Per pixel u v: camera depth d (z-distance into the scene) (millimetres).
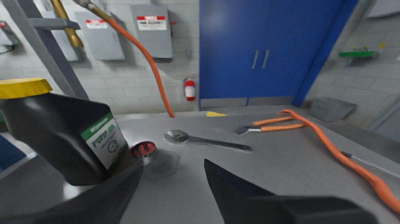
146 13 1285
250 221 53
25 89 117
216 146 279
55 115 135
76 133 151
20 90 114
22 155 252
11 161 236
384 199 170
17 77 1724
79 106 164
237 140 305
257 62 1940
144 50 309
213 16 1579
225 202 72
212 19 1596
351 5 1502
